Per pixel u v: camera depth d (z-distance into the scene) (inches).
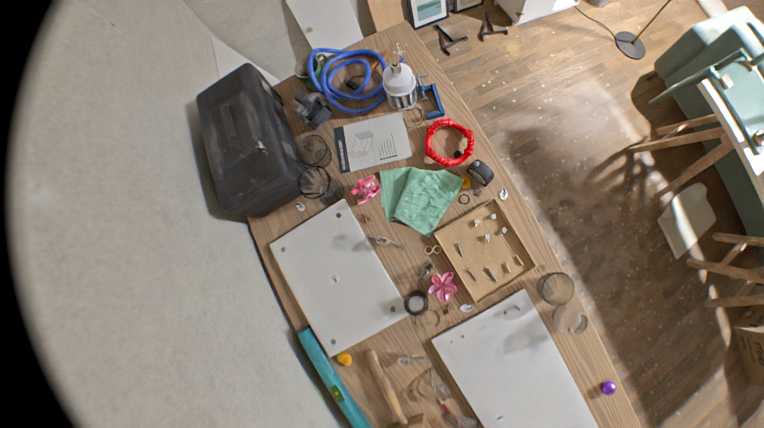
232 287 23.27
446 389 25.67
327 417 24.72
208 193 26.18
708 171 62.26
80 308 8.98
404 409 26.57
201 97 25.98
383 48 34.58
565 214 60.44
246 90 25.95
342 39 58.91
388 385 26.11
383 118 32.57
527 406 25.86
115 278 12.04
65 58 11.57
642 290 56.90
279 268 29.48
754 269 48.71
